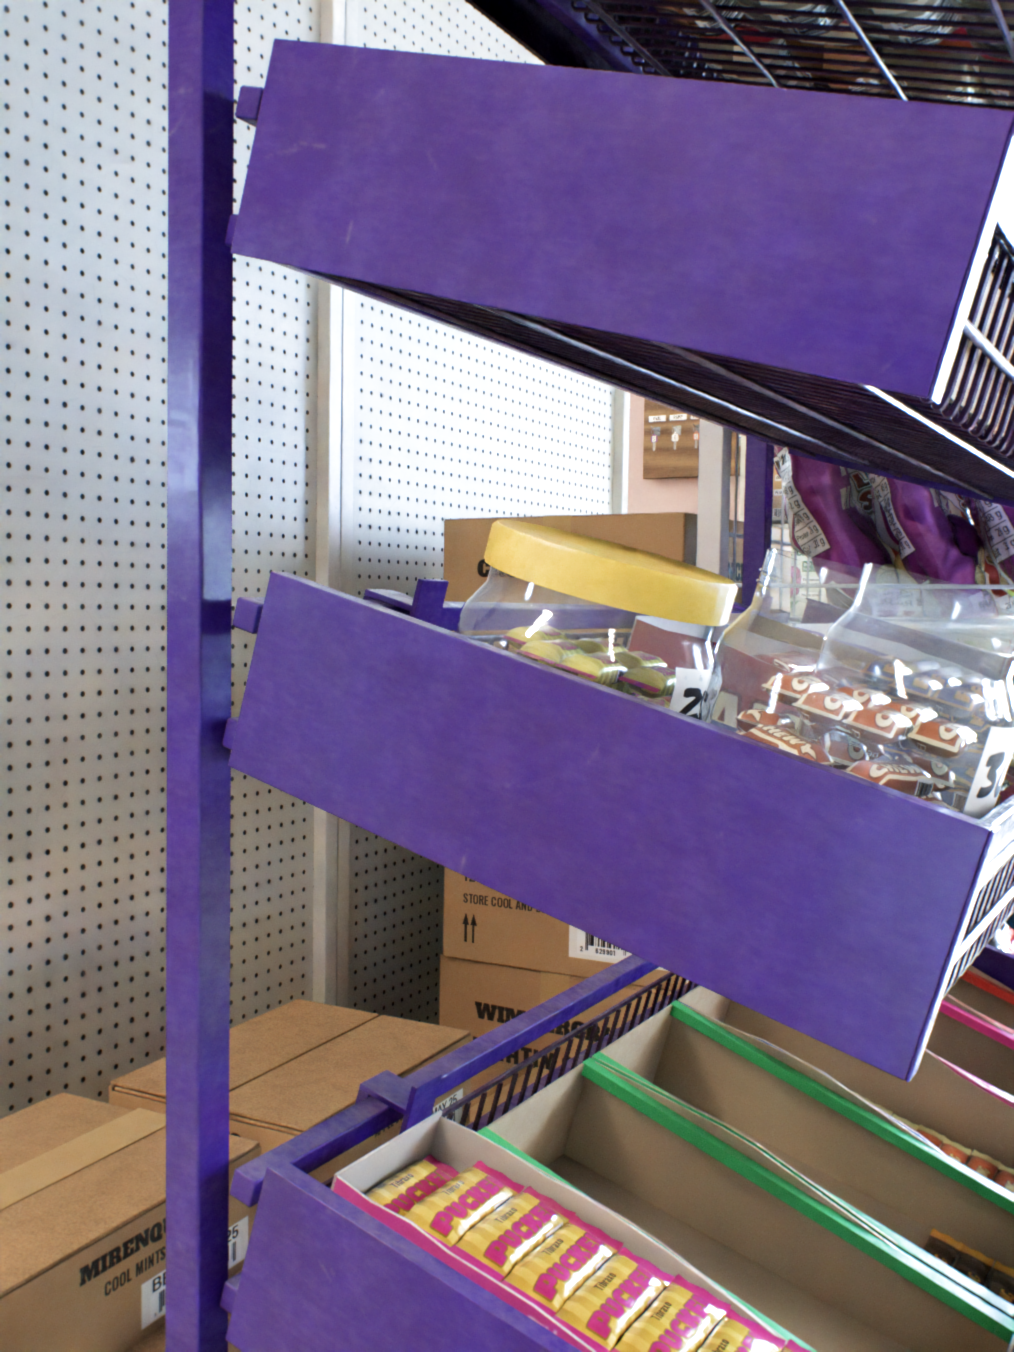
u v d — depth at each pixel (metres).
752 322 0.501
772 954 0.506
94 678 1.505
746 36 0.950
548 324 0.657
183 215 0.644
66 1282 0.899
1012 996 1.281
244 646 1.728
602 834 0.542
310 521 1.838
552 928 1.850
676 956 0.527
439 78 0.568
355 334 1.912
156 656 1.590
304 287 1.806
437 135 0.570
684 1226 0.845
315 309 1.829
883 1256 0.775
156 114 1.554
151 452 1.569
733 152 0.502
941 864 0.473
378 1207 0.649
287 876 1.826
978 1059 1.194
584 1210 0.702
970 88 0.906
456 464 2.168
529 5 0.940
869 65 0.875
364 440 1.942
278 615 0.626
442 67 0.567
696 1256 0.816
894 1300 0.782
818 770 0.494
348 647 0.605
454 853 0.580
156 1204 0.978
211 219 0.644
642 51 0.961
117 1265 0.943
